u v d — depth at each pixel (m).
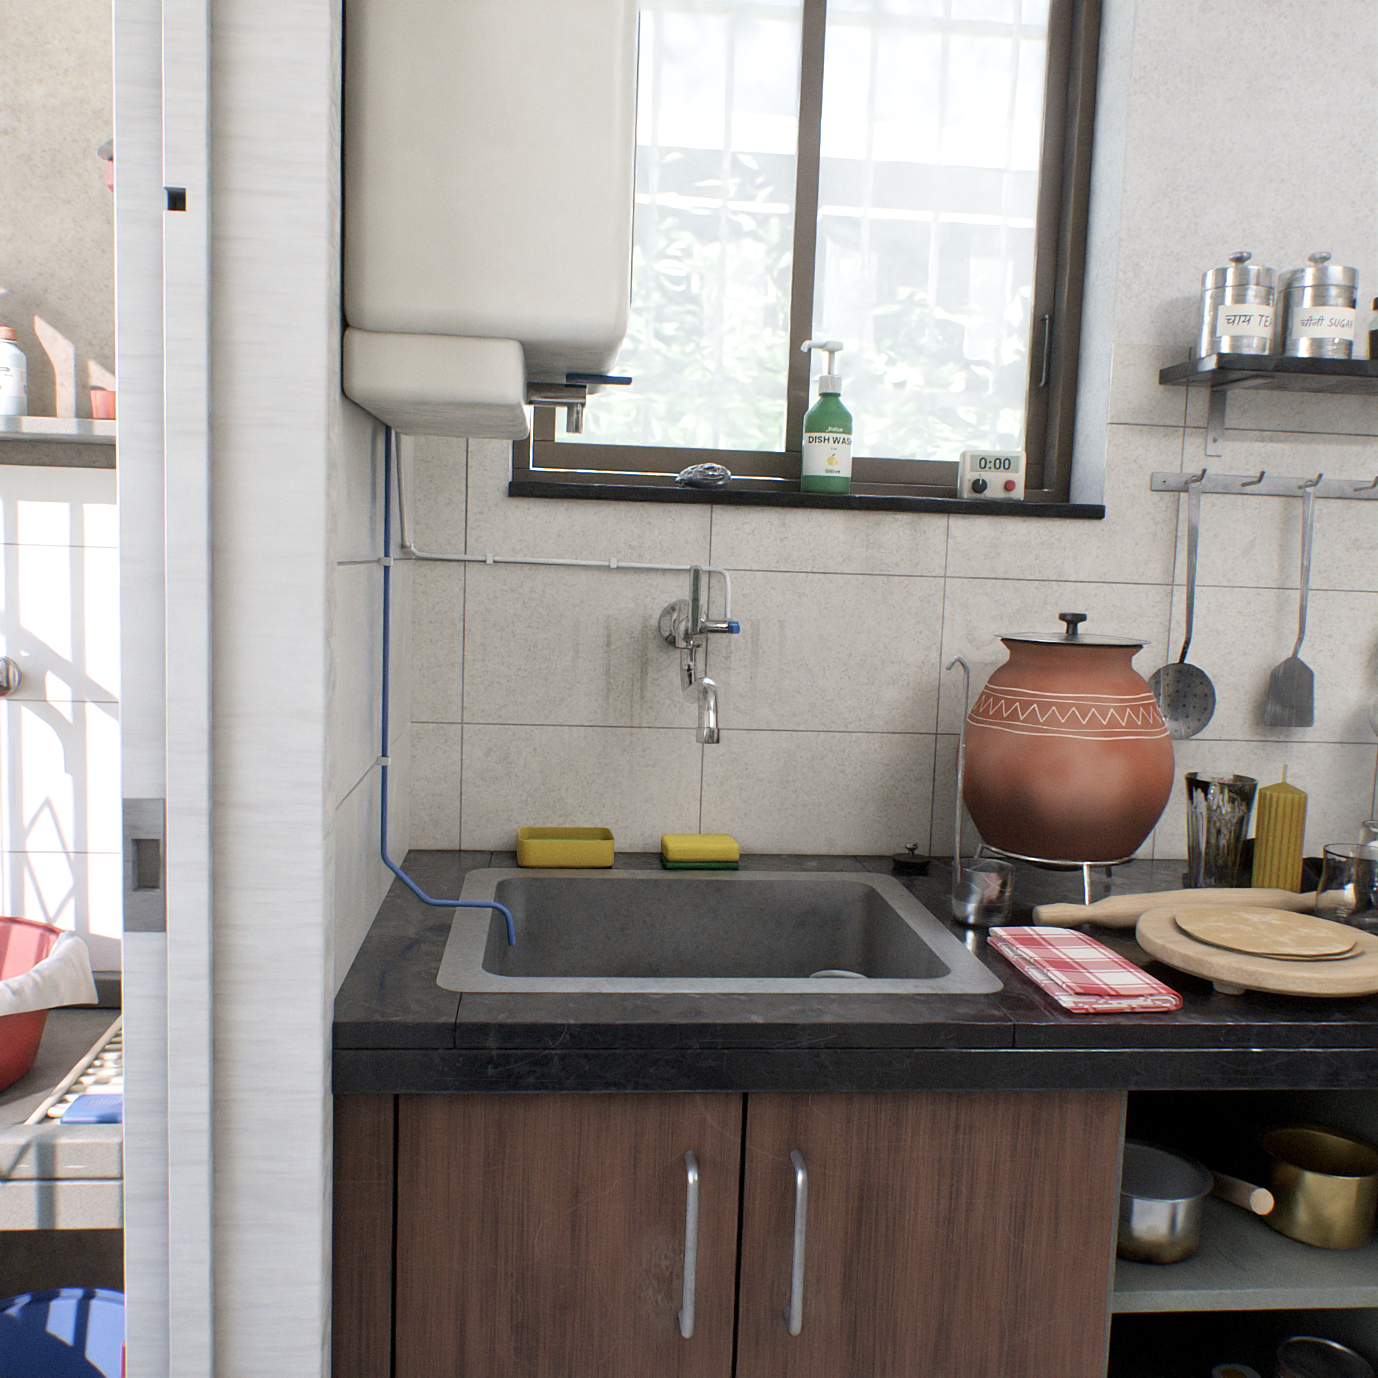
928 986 1.153
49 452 1.649
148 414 0.922
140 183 0.906
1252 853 1.570
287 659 0.950
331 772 0.989
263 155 0.911
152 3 0.894
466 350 1.025
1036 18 1.721
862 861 1.630
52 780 1.685
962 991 1.144
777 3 1.663
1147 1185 1.310
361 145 0.994
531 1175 1.073
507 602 1.587
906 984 1.156
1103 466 1.645
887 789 1.657
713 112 1.666
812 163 1.676
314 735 0.957
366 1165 1.059
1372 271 1.651
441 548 1.573
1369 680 1.702
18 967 1.601
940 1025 1.069
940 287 1.747
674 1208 1.088
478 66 0.994
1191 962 1.165
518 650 1.595
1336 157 1.631
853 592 1.625
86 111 1.611
